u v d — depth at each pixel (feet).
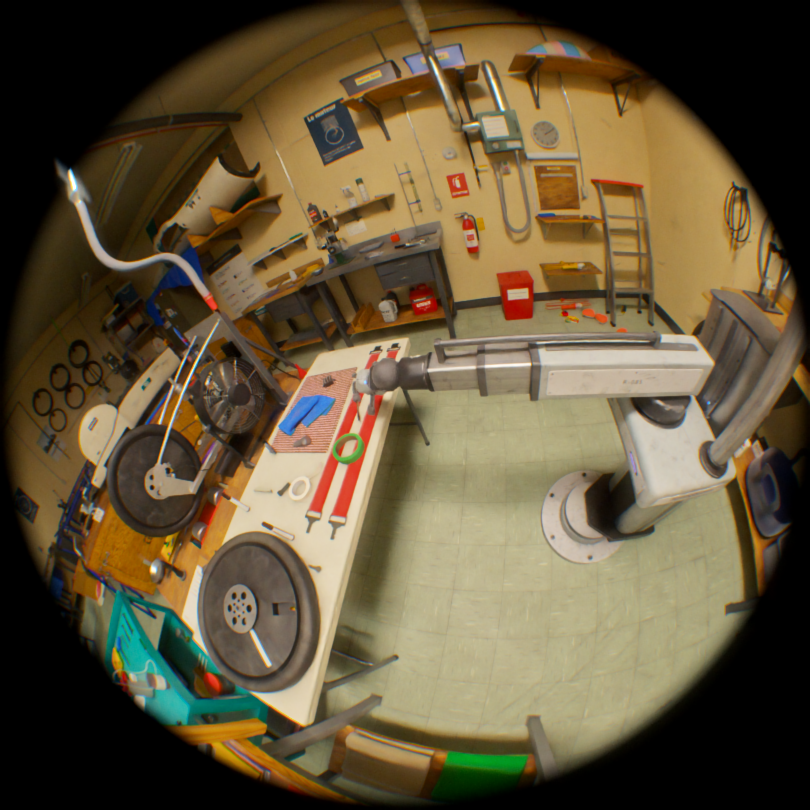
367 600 3.352
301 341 9.210
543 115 3.212
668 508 1.636
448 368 1.552
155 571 2.250
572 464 3.875
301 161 5.216
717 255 2.135
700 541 1.848
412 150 4.856
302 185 5.858
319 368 3.819
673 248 3.683
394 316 7.753
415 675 2.295
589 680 1.411
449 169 5.148
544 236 5.972
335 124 4.298
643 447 1.182
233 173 4.006
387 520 4.315
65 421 5.660
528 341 1.325
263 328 8.464
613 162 3.465
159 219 6.188
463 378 1.567
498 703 1.658
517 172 4.772
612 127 2.629
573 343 1.278
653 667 0.991
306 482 2.309
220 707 0.716
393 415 6.074
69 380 5.945
